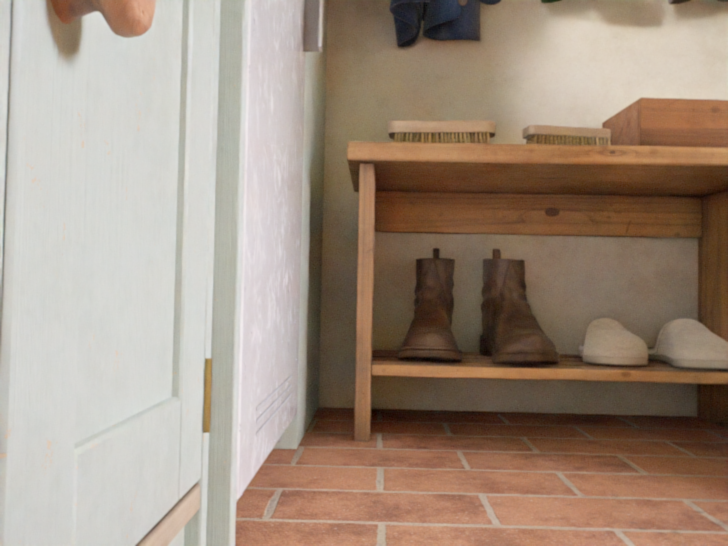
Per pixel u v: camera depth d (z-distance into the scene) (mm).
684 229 1399
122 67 381
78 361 332
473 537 676
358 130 1450
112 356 375
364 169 1116
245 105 591
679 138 1148
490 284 1303
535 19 1448
